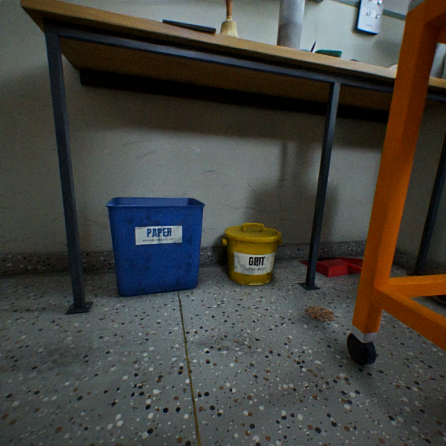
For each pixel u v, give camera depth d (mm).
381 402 483
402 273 1158
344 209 1324
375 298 517
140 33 618
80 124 913
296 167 1191
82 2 835
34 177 911
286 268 1153
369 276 530
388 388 516
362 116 1202
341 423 438
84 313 728
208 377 522
